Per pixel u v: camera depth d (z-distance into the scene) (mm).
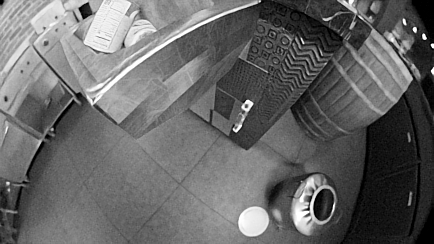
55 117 880
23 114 551
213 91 631
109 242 631
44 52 486
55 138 954
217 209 797
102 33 154
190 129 1033
